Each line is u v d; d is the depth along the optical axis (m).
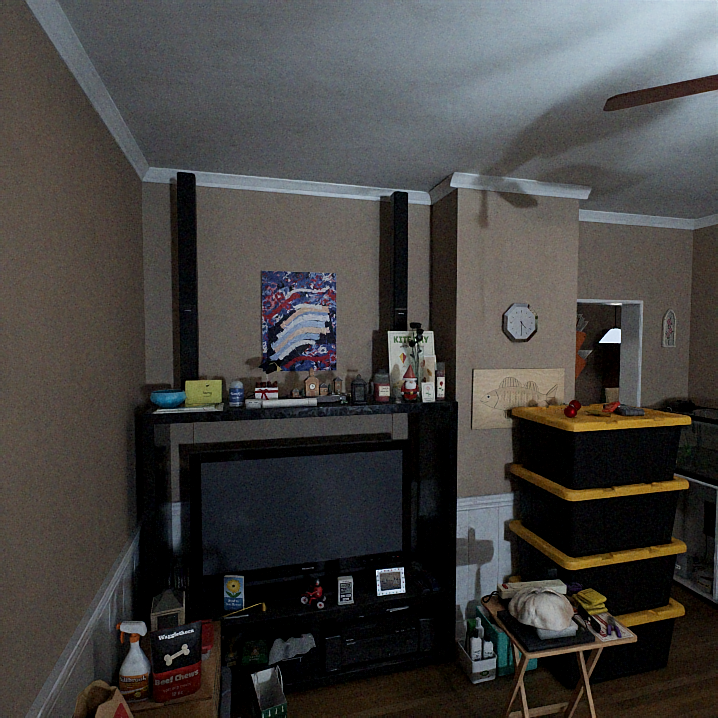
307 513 2.448
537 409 2.636
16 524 1.068
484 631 2.471
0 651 0.993
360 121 1.889
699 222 3.439
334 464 2.475
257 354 2.630
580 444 2.187
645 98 1.086
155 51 1.427
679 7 1.236
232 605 2.247
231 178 2.513
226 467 2.328
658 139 2.060
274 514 2.403
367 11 1.252
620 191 2.792
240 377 2.612
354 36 1.356
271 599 2.311
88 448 1.563
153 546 2.038
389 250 2.808
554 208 2.695
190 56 1.452
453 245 2.589
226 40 1.374
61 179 1.358
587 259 3.280
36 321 1.183
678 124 1.915
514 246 2.638
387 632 2.380
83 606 1.498
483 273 2.594
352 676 2.309
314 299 2.682
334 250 2.719
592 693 2.241
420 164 2.357
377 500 2.549
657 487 2.288
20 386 1.095
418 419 2.816
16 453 1.072
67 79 1.414
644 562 2.319
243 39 1.369
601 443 2.225
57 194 1.327
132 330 2.198
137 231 2.326
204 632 1.788
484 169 2.427
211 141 2.081
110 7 1.237
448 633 2.445
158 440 2.118
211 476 2.310
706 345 3.429
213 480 2.314
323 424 2.751
